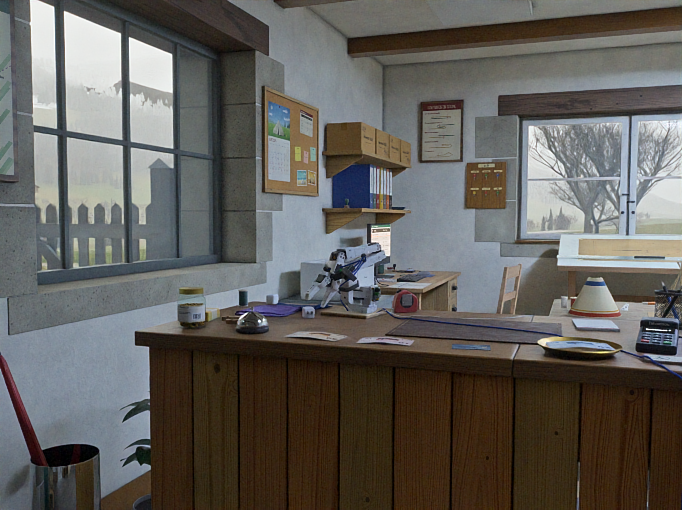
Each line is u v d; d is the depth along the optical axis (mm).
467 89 5715
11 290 2108
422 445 1467
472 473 1432
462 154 5743
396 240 6008
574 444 1356
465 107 5729
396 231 6003
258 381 1599
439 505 1461
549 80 5481
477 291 5782
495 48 5340
